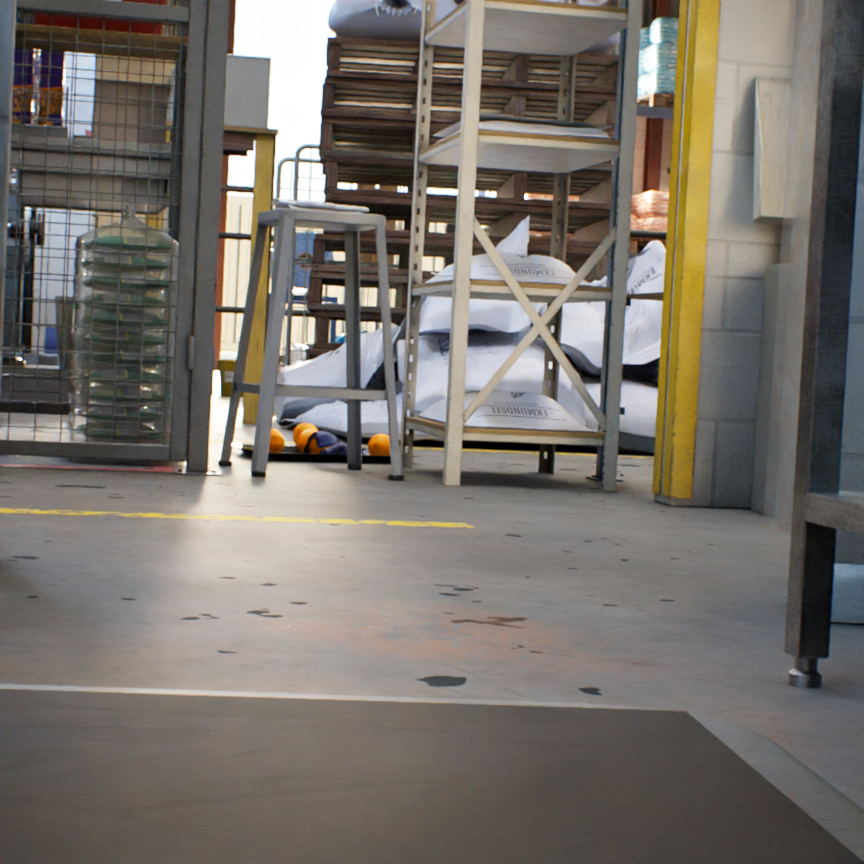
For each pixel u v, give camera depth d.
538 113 8.186
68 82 8.640
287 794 0.392
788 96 4.289
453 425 4.620
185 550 2.914
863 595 2.454
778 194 4.270
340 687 1.814
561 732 0.472
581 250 7.681
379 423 6.329
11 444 4.453
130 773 0.404
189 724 0.458
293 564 2.802
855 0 1.916
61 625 2.108
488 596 2.548
